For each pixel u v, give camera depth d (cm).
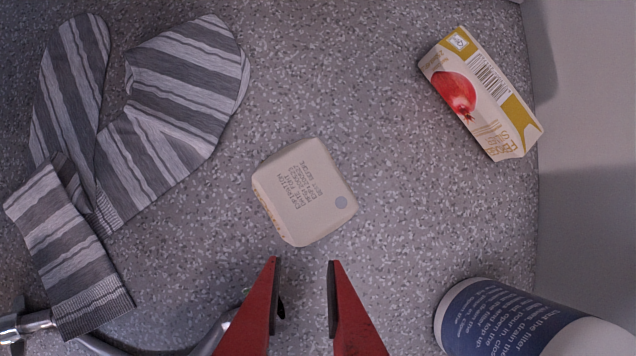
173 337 24.4
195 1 26.0
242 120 25.8
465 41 23.0
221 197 25.3
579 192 22.6
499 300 20.2
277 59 26.3
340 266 13.6
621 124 18.4
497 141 24.0
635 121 17.3
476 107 23.5
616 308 18.0
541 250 26.9
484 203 27.2
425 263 26.4
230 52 25.5
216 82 25.2
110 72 25.1
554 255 25.1
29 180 22.0
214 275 25.0
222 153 25.5
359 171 26.4
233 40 25.7
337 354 10.6
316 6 26.9
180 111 24.3
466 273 26.7
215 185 25.4
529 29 28.0
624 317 17.4
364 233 26.1
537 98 27.9
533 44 27.7
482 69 22.8
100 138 24.5
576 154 23.0
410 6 27.6
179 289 24.6
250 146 25.8
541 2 25.6
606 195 19.8
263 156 25.8
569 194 23.8
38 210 22.7
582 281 21.4
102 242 24.3
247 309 10.9
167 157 24.9
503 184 27.4
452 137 27.2
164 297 24.5
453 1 28.1
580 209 22.4
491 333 18.3
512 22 28.6
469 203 27.0
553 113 25.7
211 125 24.8
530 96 28.2
